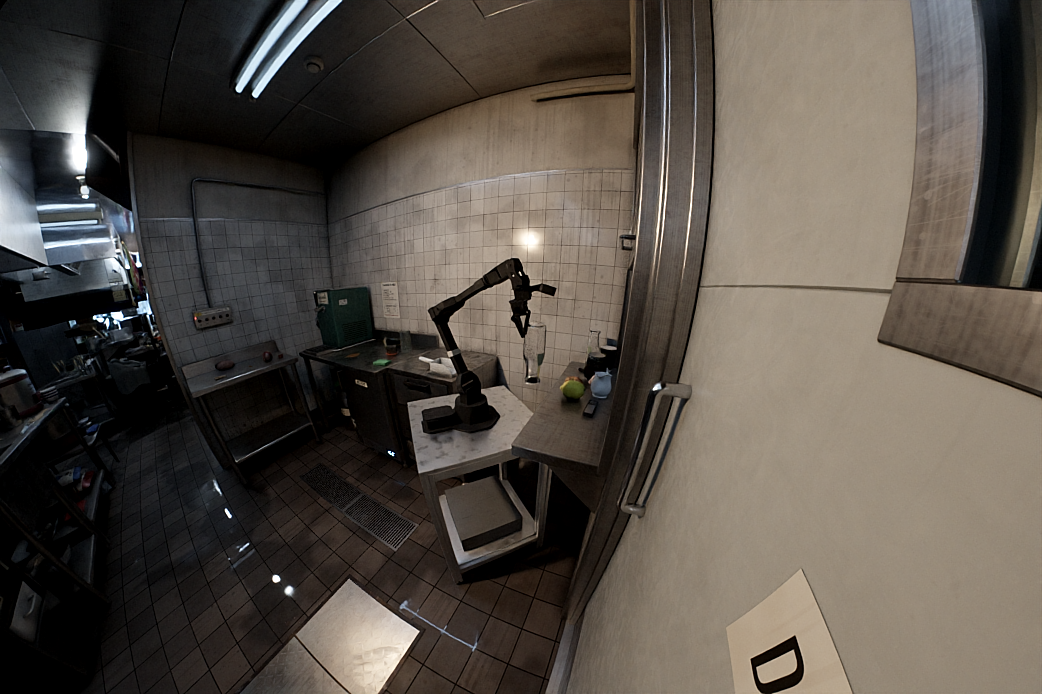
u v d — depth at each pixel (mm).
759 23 74
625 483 373
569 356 1459
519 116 1025
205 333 1071
